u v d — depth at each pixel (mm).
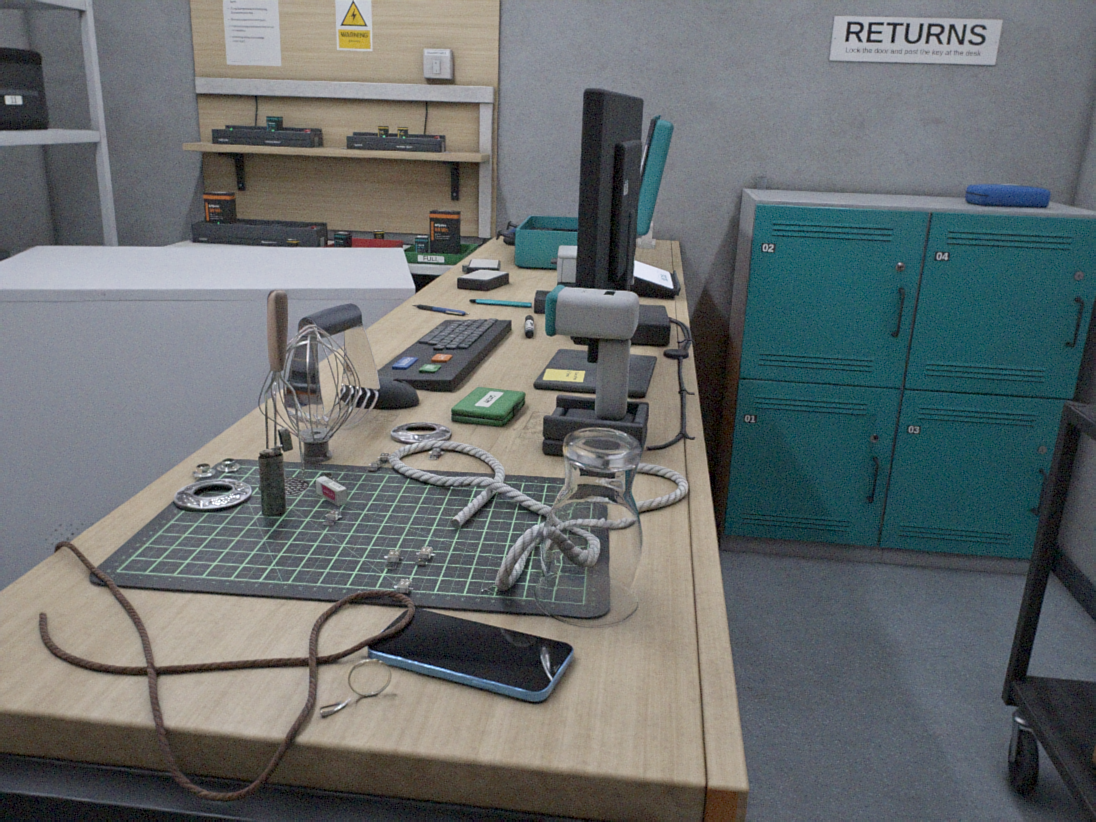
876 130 2946
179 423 2073
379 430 1186
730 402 2945
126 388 2027
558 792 590
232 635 719
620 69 2982
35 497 2062
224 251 2487
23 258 2276
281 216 3249
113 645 700
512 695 652
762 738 2065
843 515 2858
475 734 615
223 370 2055
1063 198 2940
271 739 605
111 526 895
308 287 2037
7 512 2060
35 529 2084
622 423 1089
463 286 2134
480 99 3023
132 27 3126
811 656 2388
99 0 3112
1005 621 2590
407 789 603
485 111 3038
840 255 2625
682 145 3029
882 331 2675
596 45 2969
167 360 2025
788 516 2879
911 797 1900
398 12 2999
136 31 3128
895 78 2894
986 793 1918
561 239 2406
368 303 2071
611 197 1253
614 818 591
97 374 2006
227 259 2363
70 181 3315
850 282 2644
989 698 2238
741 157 3019
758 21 2891
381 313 2083
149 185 3285
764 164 3017
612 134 1204
